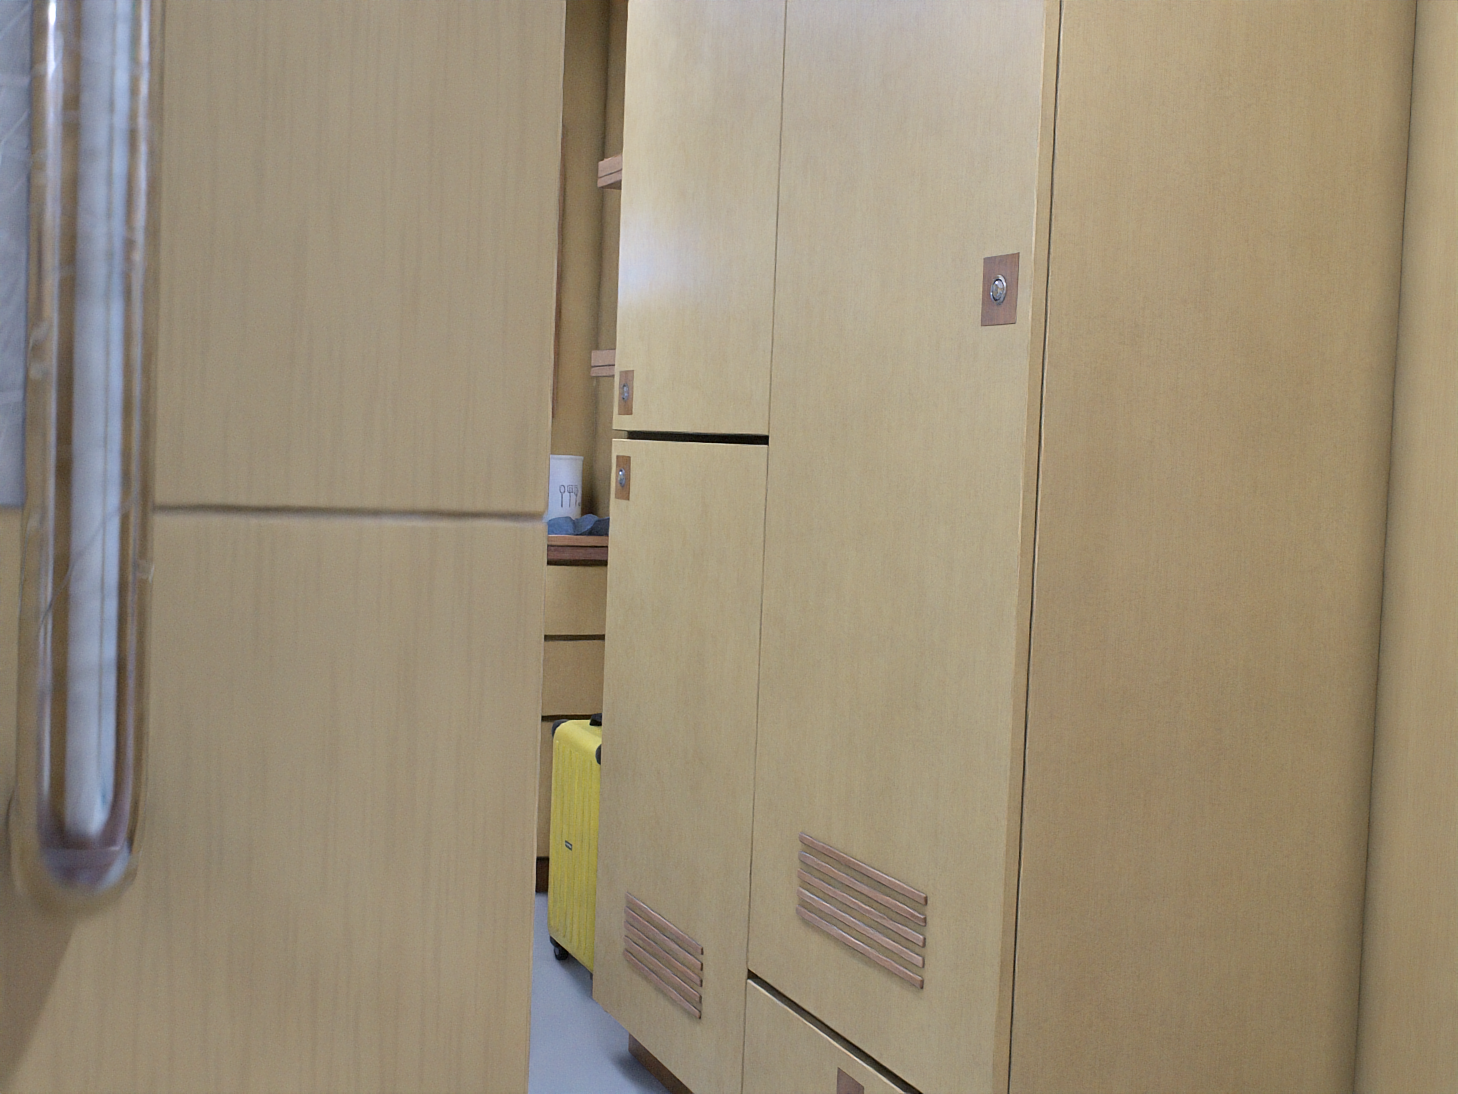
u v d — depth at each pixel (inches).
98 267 7.90
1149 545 73.02
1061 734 72.08
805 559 88.88
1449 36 74.46
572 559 155.51
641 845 109.58
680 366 104.91
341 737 10.26
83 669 7.98
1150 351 72.47
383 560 10.28
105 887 8.27
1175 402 73.05
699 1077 100.42
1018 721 71.40
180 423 9.84
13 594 9.59
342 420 10.15
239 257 9.90
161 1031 10.00
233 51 9.82
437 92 10.23
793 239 90.80
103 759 8.04
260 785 10.11
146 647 8.21
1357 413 76.35
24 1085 9.76
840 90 86.16
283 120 9.93
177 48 9.71
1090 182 71.00
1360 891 77.98
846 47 85.65
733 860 96.52
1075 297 71.07
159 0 8.05
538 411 10.55
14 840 8.26
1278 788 76.07
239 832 10.09
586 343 174.33
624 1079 113.64
